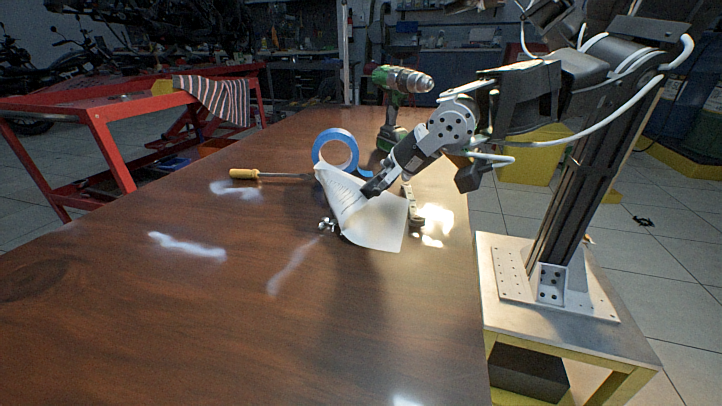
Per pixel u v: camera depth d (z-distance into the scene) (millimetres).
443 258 420
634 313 1170
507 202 1981
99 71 2380
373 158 784
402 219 500
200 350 298
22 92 3448
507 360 753
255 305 349
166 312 341
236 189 627
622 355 536
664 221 1755
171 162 1391
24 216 1890
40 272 404
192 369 281
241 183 653
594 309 616
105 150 823
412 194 557
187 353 296
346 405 252
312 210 545
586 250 803
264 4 5034
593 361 562
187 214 537
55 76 3699
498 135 353
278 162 766
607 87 322
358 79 5223
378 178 420
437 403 252
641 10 334
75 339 311
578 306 623
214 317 334
